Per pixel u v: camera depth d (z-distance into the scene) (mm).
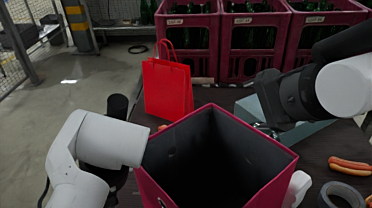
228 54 1211
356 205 711
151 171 668
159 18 1142
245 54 1213
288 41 1153
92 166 402
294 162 530
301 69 375
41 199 286
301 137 944
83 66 3024
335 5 1299
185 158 746
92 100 2424
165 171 707
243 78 1290
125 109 405
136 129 377
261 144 619
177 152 712
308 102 351
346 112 279
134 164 373
